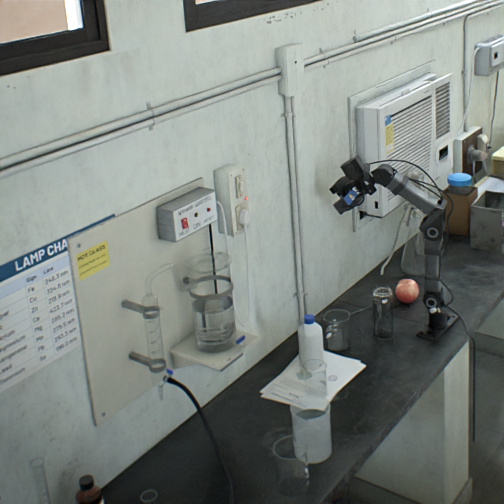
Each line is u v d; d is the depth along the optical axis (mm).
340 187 2759
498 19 4115
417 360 2592
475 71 3907
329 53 2752
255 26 2424
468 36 3811
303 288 2794
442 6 3528
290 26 2577
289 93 2535
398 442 2885
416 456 2854
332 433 2260
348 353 2654
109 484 2108
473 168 3859
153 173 2128
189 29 2187
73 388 1979
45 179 1835
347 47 2848
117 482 2113
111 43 1954
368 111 2927
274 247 2645
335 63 2833
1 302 1769
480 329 3995
